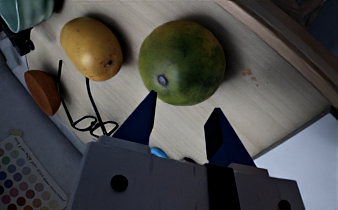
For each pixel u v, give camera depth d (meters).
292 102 0.202
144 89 0.327
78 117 0.557
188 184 0.088
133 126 0.127
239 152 0.139
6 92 0.752
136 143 0.115
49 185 0.650
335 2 0.705
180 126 0.323
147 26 0.259
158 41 0.186
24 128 0.714
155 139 0.383
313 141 0.196
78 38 0.260
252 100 0.229
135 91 0.343
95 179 0.077
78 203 0.069
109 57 0.269
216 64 0.187
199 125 0.298
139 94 0.341
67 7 0.335
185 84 0.185
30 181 0.633
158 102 0.323
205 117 0.283
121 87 0.360
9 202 0.576
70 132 0.677
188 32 0.183
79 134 0.628
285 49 0.170
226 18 0.198
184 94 0.193
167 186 0.085
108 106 0.422
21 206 0.584
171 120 0.328
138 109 0.139
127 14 0.267
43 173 0.662
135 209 0.074
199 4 0.206
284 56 0.174
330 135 0.182
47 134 0.735
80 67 0.272
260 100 0.223
